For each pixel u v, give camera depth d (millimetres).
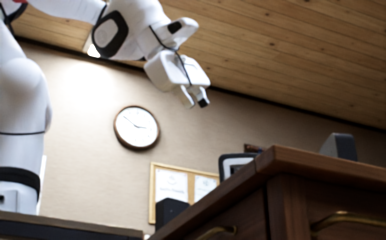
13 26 3224
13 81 1128
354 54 3508
